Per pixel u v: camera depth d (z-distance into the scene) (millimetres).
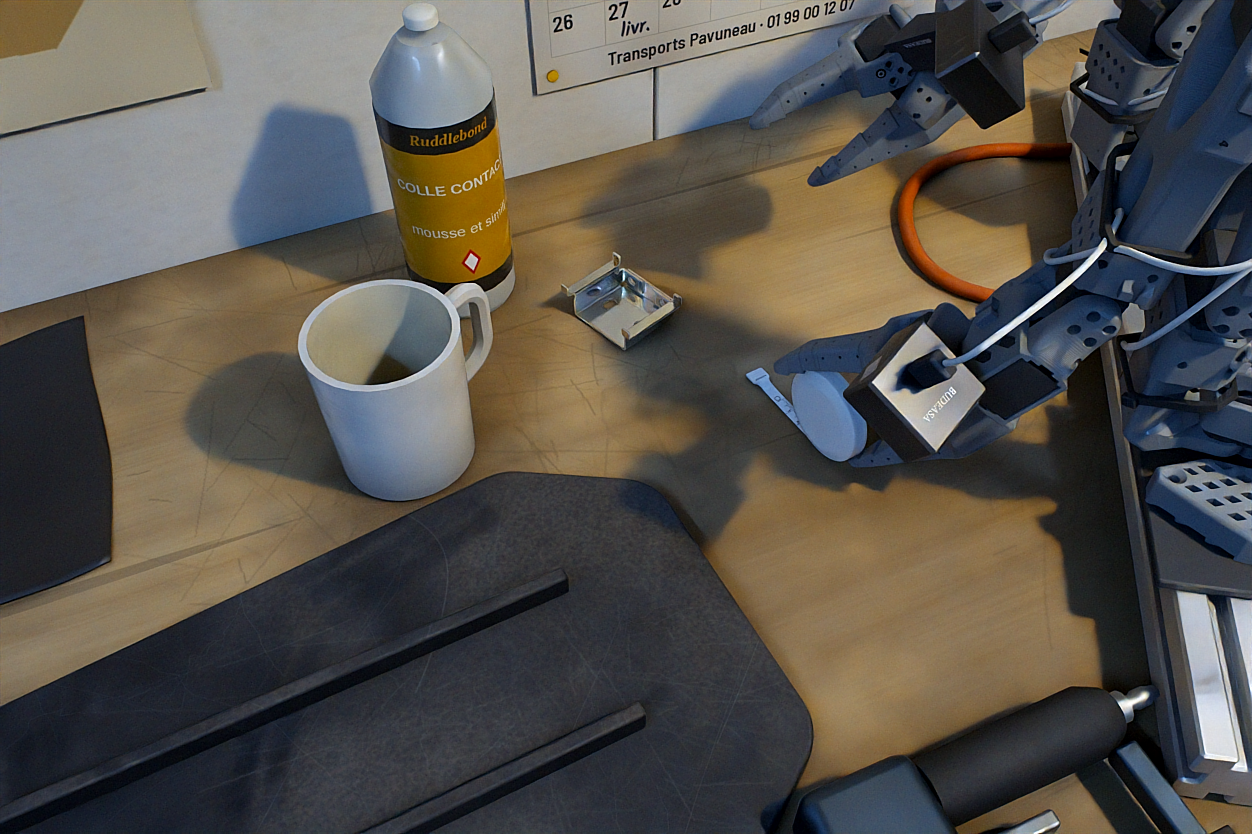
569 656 511
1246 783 456
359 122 703
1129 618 534
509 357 658
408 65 562
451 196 608
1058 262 457
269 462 606
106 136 643
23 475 600
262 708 480
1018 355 471
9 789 470
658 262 714
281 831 457
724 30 762
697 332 671
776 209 750
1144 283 439
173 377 650
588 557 547
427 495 585
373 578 540
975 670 517
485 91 582
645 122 796
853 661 521
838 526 573
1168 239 421
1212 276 441
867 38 584
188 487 594
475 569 543
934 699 507
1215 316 436
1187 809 448
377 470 563
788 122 820
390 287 566
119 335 674
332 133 701
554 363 654
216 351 664
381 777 472
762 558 560
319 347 558
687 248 724
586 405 631
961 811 445
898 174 775
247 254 724
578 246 726
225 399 637
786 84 591
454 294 575
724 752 478
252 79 655
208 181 689
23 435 619
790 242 727
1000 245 723
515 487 577
